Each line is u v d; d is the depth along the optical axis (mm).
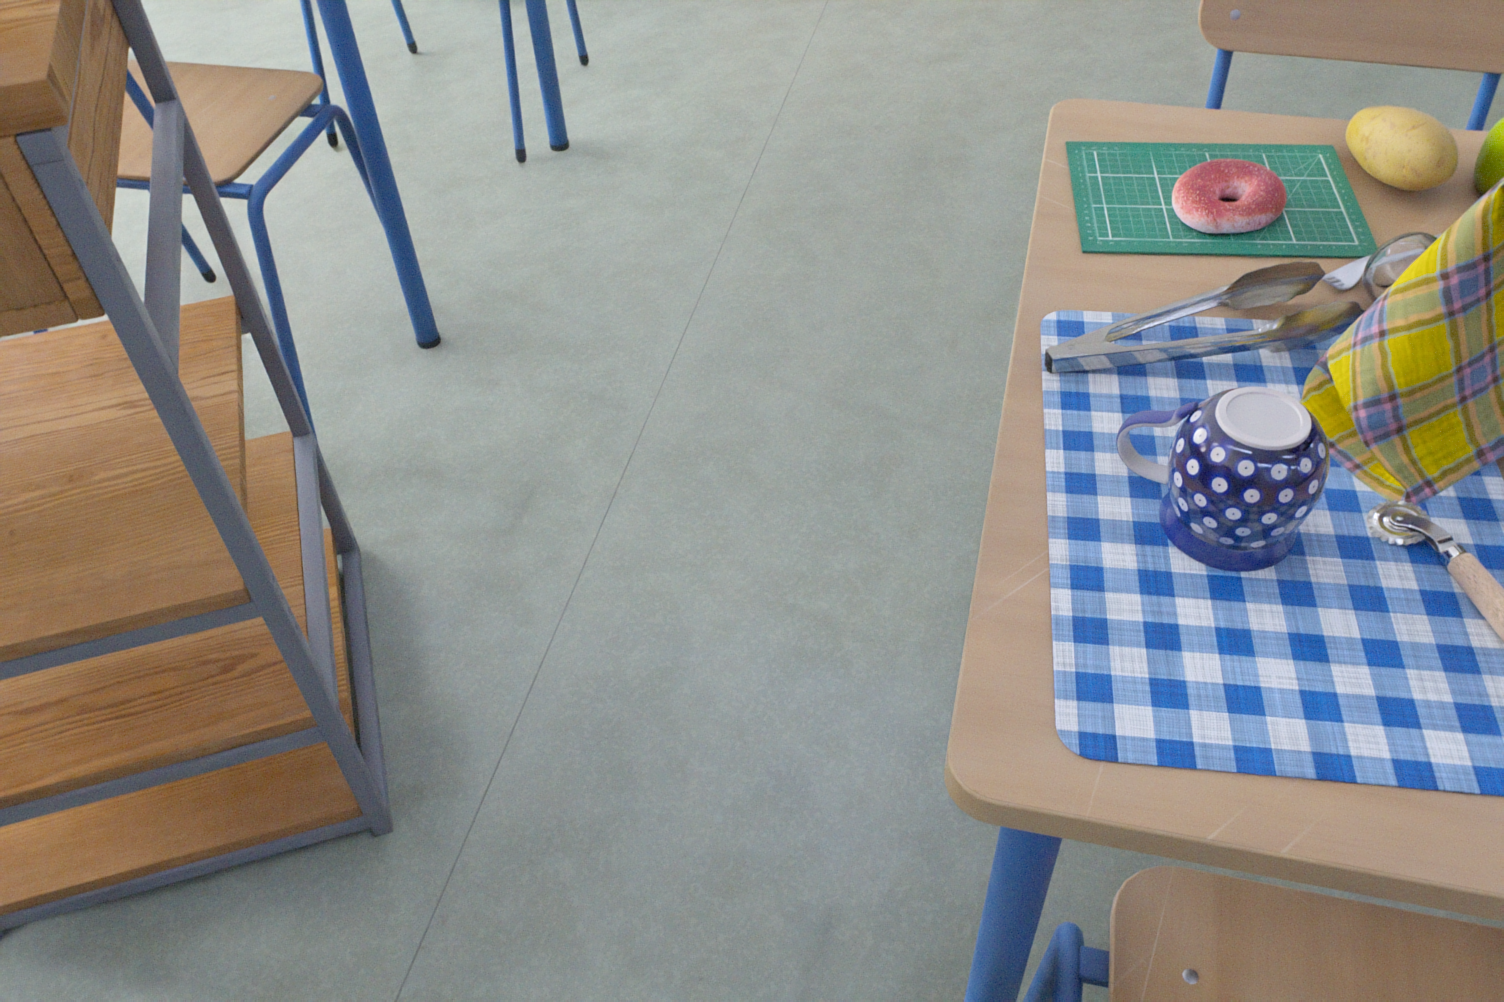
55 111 846
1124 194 1090
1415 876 647
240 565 1172
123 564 1219
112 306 955
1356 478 845
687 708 1655
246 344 2227
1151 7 3023
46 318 944
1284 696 725
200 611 1197
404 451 2020
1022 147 2599
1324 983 912
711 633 1741
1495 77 1396
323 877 1503
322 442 2041
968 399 2061
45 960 1443
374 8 3164
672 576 1816
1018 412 904
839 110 2730
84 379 1419
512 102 2538
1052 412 900
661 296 2285
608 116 2746
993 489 851
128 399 1392
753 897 1467
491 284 2328
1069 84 2776
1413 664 738
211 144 1804
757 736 1621
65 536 1248
